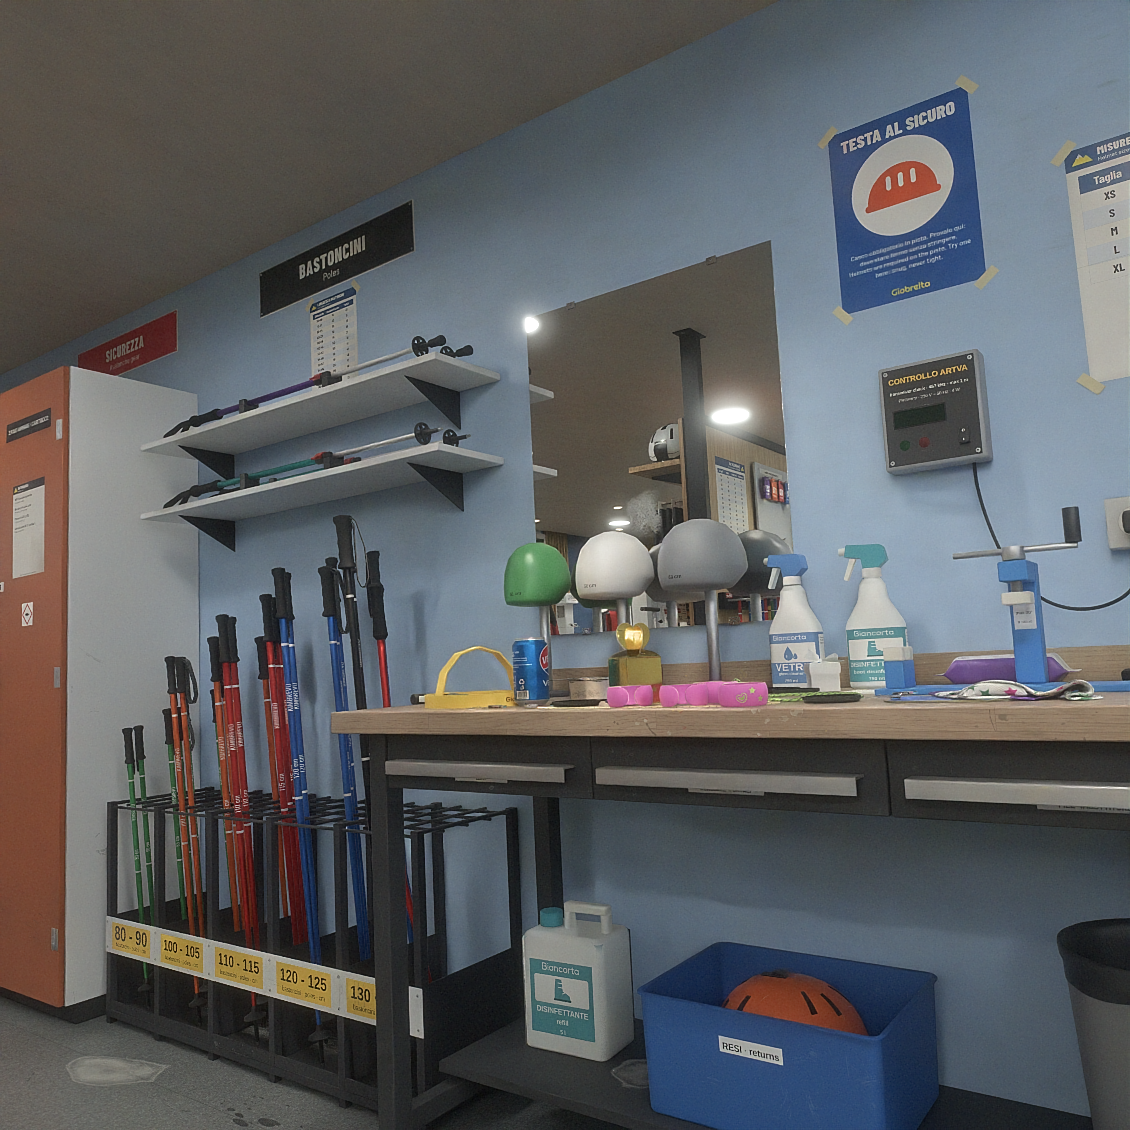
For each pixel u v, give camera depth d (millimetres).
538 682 1644
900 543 1776
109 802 2744
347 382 2376
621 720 1389
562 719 1453
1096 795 1036
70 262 3063
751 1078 1488
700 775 1325
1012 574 1358
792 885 1864
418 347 2307
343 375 2757
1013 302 1681
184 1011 2606
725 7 2002
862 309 1843
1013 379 1674
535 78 2214
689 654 2029
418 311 2587
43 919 2722
